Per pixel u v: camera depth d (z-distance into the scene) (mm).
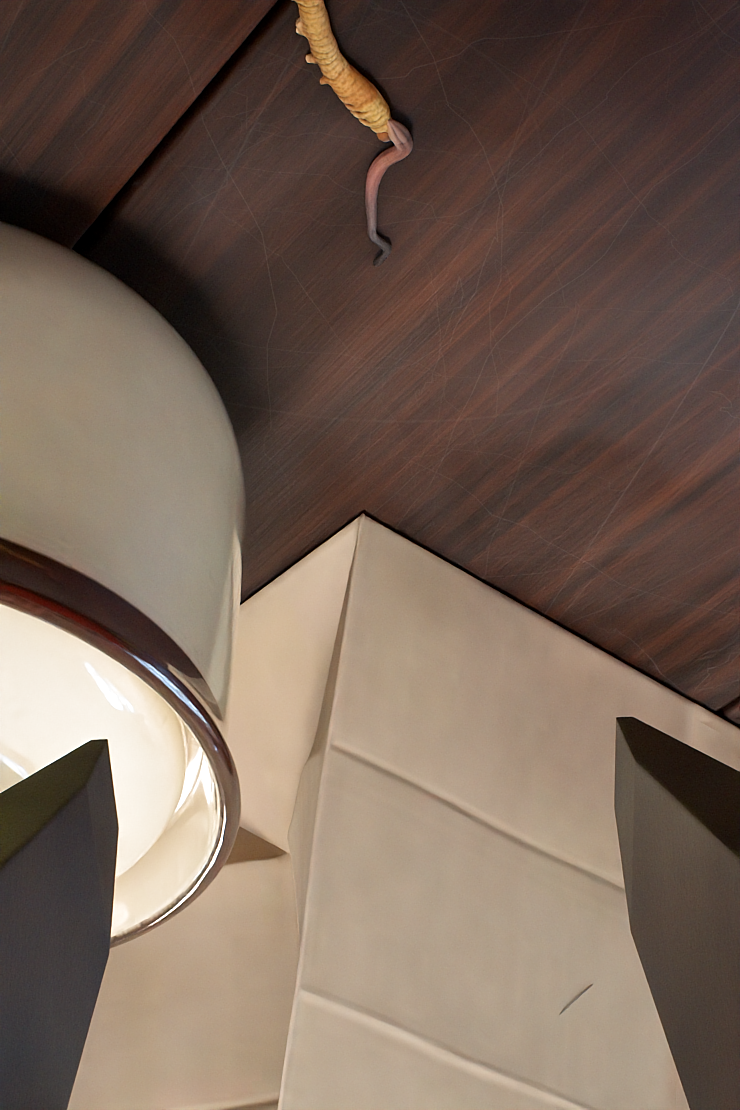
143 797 376
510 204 385
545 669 472
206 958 465
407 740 440
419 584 454
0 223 376
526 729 463
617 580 467
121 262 399
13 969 176
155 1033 458
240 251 396
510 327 409
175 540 367
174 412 378
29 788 194
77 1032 196
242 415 430
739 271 396
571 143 374
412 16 355
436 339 412
